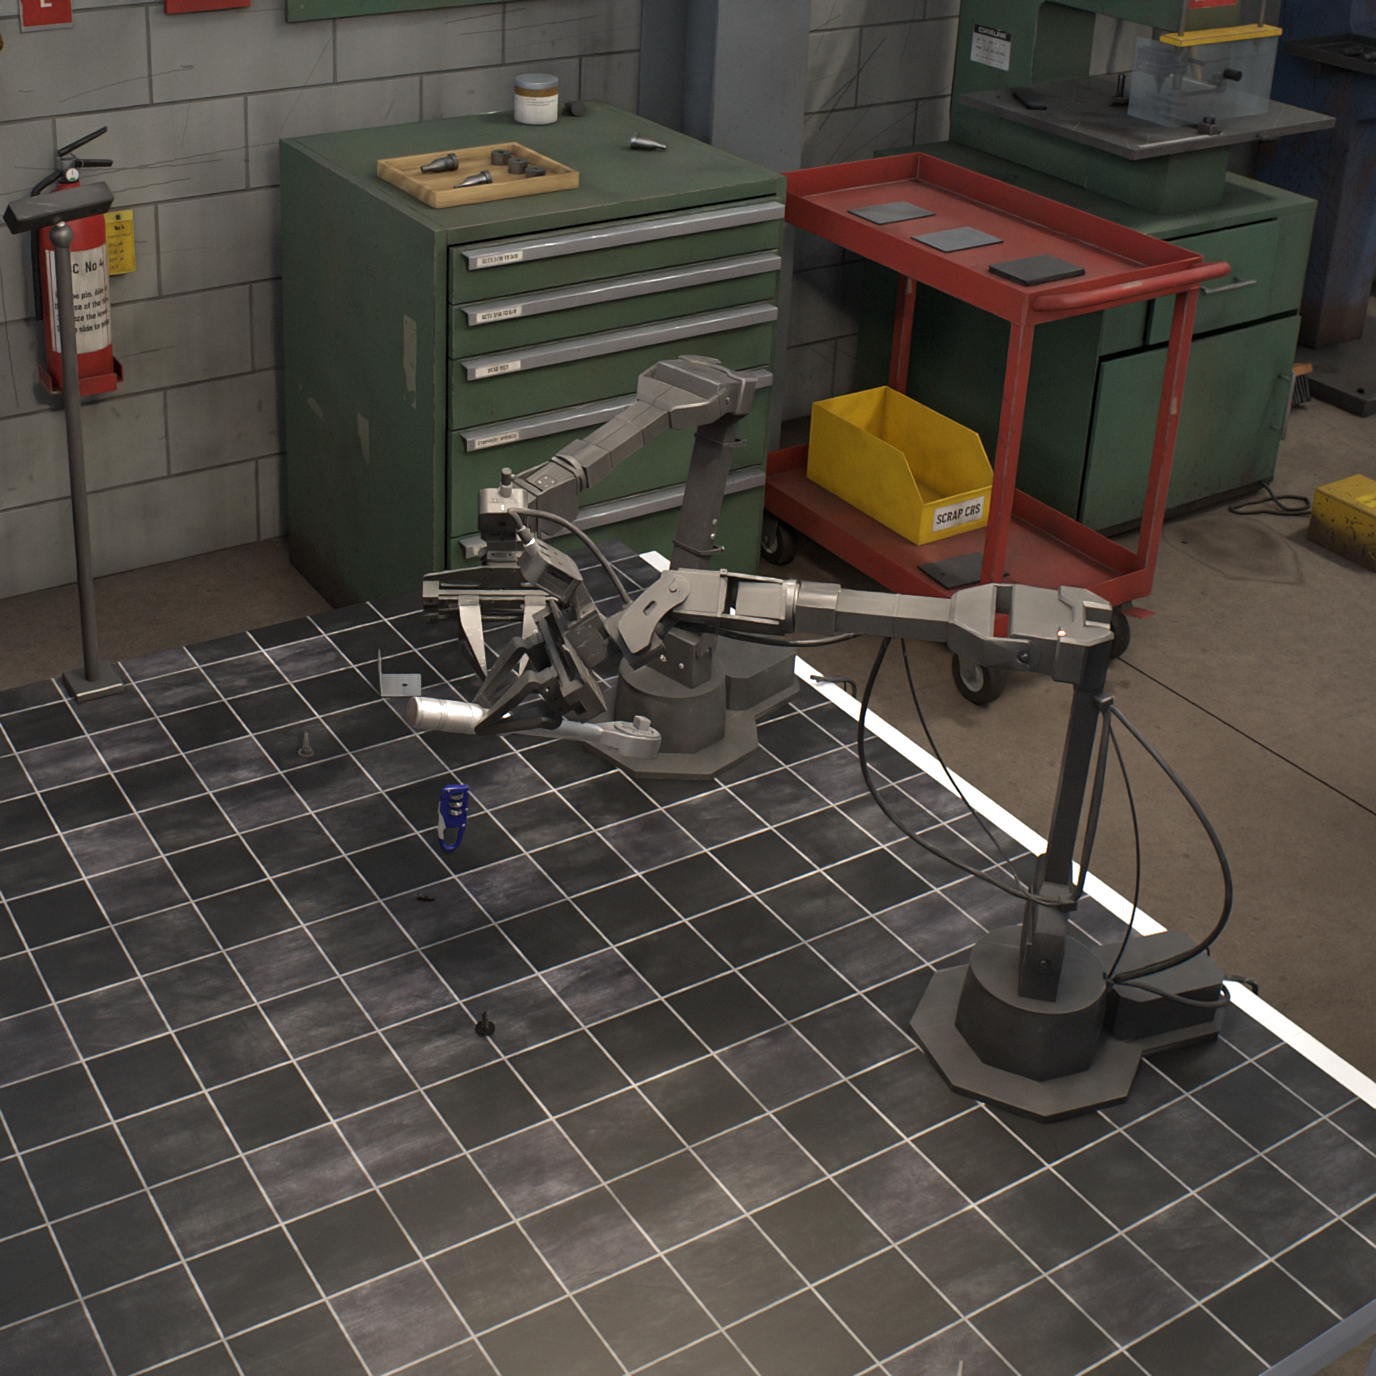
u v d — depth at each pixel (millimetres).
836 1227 1499
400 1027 1721
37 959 1799
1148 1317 1407
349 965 1802
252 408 4079
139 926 1850
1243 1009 1746
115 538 4013
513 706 1625
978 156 4524
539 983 1781
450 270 3248
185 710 2225
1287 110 4190
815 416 4111
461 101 4095
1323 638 3829
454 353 3294
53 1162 1553
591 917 1876
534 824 2023
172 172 3814
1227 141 3971
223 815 2029
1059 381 4118
